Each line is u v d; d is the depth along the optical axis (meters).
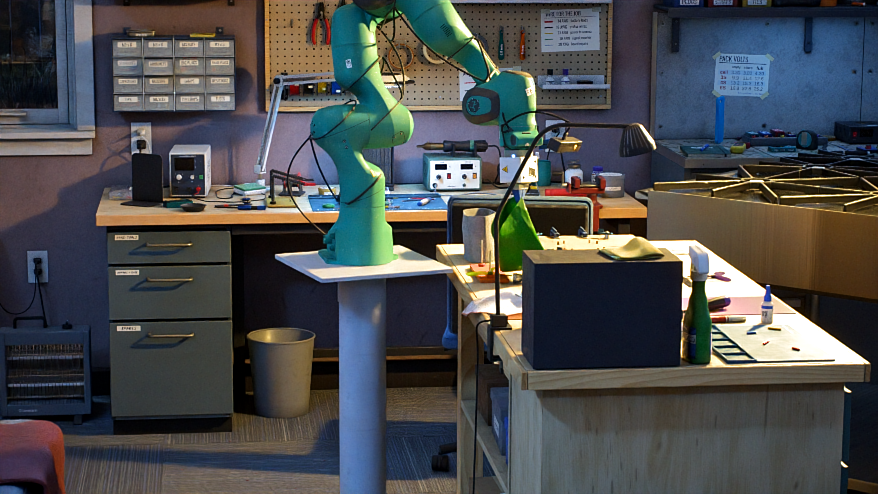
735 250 5.549
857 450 5.713
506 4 6.889
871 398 6.305
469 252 4.897
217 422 6.495
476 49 4.718
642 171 7.081
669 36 6.996
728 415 3.896
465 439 5.112
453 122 6.965
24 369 6.603
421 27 4.664
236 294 6.873
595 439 3.871
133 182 6.519
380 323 4.800
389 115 4.720
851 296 5.382
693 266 3.883
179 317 6.368
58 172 6.826
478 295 4.492
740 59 7.042
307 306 7.019
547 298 3.764
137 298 6.341
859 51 7.091
